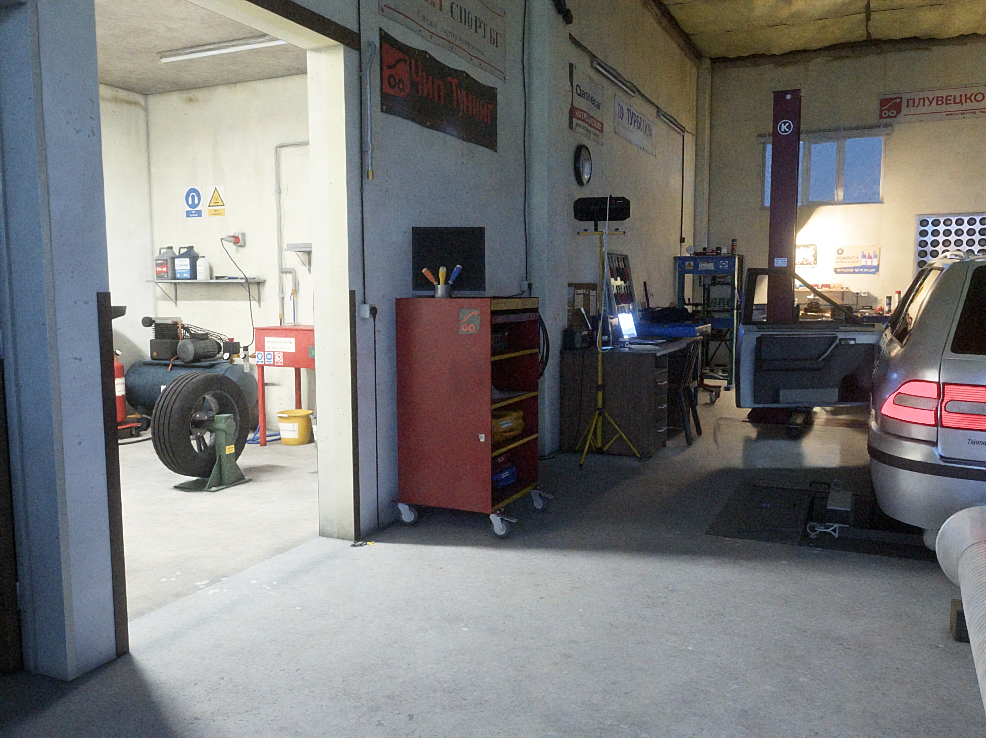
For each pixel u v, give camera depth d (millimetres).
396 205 4178
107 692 2487
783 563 3623
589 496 4791
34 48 2366
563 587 3343
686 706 2393
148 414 7434
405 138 4230
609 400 5947
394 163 4145
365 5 3858
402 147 4208
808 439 6545
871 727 2276
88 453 2591
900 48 9933
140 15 5131
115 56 6038
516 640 2844
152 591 3314
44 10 2394
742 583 3381
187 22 5270
